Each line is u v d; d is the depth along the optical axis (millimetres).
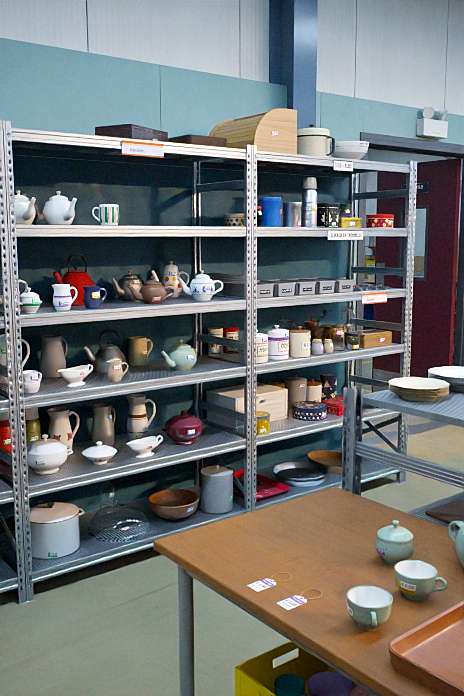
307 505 2093
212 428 3913
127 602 3035
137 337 3722
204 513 3702
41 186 3371
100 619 2900
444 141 5443
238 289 3758
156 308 3266
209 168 3934
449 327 6058
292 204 3755
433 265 6135
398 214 6397
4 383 3222
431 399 2182
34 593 3115
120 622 2876
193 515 3679
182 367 3508
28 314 2915
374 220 4228
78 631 2811
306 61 4310
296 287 3842
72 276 3311
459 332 6030
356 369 5125
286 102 4459
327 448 4775
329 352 4057
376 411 4290
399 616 1476
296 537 1869
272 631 2806
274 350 3819
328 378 4522
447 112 5534
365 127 4909
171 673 2537
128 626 2846
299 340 3892
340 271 4653
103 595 3095
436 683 1219
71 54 3582
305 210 3841
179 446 3571
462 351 6041
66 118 3605
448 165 5919
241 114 4261
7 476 3149
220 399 3966
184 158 3735
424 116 5193
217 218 4009
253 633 2793
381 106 4980
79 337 3581
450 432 5676
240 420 3754
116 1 3769
